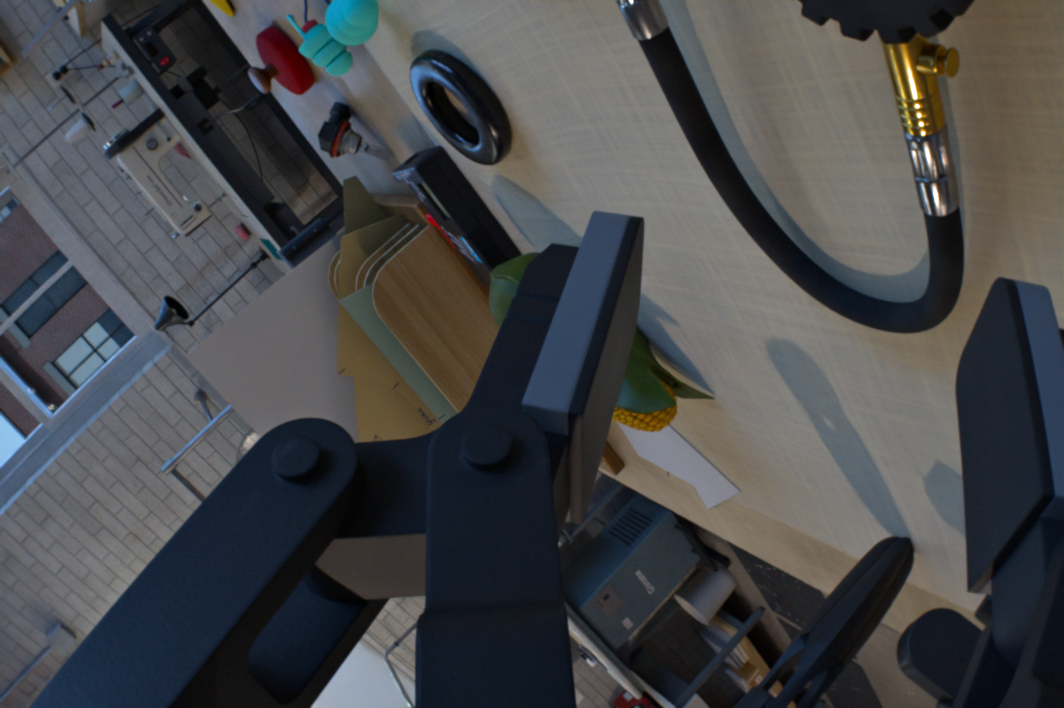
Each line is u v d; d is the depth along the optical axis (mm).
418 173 508
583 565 4106
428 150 523
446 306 635
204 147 2562
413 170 511
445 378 646
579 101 350
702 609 4391
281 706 78
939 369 287
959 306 254
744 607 4857
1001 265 225
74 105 2847
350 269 652
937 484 345
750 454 496
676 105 262
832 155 253
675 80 254
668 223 370
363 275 641
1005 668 76
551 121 382
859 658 3795
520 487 75
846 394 355
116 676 62
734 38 248
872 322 282
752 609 4739
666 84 256
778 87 249
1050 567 68
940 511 359
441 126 453
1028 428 78
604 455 735
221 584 69
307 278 726
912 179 232
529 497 74
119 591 3278
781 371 388
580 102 350
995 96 185
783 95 250
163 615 67
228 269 3297
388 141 587
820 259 300
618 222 104
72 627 3185
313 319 740
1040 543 72
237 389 738
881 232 261
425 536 78
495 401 89
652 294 439
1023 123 183
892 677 3602
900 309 268
